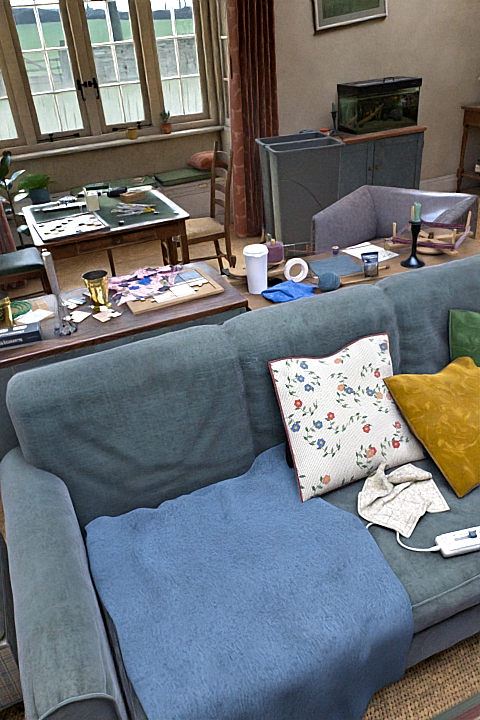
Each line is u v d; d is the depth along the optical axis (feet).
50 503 4.900
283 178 12.817
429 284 6.387
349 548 4.934
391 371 5.996
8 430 5.956
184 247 10.929
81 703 3.567
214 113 17.531
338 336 5.941
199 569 4.898
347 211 10.506
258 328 5.764
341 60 15.397
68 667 3.672
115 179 17.207
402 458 5.689
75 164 16.577
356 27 15.149
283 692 4.148
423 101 16.940
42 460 5.213
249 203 15.912
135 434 5.415
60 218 10.888
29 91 15.486
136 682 4.079
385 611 4.433
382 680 4.686
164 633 4.391
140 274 7.027
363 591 4.591
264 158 13.611
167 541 5.208
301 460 5.493
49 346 5.770
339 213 10.361
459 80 17.094
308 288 7.014
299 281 7.330
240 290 7.237
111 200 11.953
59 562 4.387
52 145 16.174
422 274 6.472
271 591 4.634
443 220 9.355
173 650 4.269
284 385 5.638
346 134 15.561
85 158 16.609
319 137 14.062
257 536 5.108
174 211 10.806
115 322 6.126
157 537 5.259
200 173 16.658
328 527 5.157
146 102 16.767
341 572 4.756
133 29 15.785
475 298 6.503
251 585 4.707
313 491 5.433
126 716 4.123
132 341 6.051
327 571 4.769
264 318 5.827
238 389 5.686
